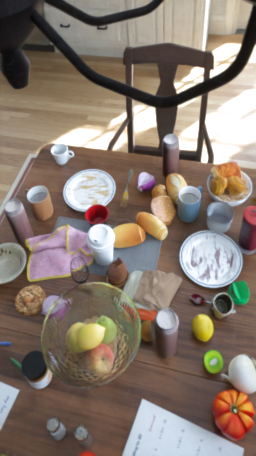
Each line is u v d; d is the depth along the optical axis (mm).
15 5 401
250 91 3150
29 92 3364
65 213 1465
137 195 1496
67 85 3390
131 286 1238
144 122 3001
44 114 3154
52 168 1622
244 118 2946
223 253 1298
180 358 1103
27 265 1317
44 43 3585
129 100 1883
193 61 1723
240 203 1376
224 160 2684
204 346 1119
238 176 1409
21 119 3134
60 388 1075
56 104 3227
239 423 935
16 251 1325
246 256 1294
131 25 3270
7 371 1114
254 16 302
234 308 1184
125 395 1052
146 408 1027
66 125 3046
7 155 2875
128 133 2001
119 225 1340
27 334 1179
